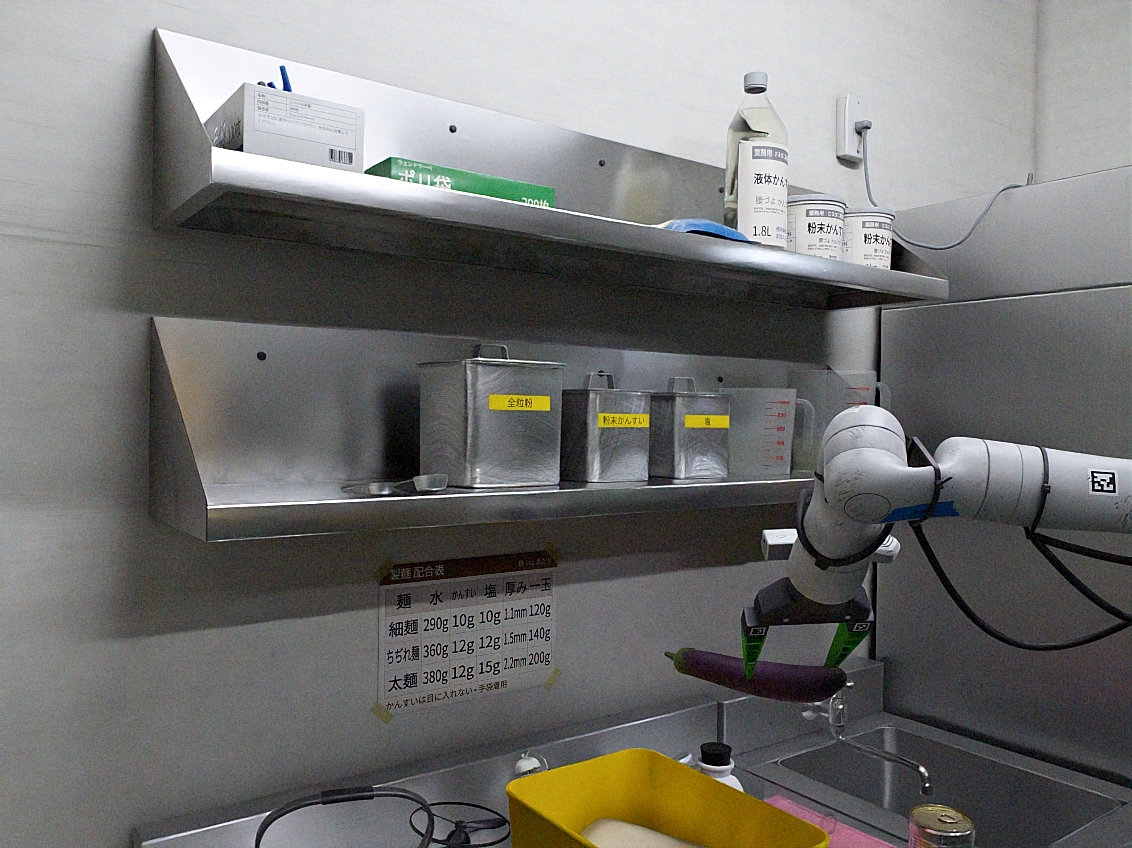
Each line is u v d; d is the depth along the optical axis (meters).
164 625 1.068
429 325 1.270
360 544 1.213
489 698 1.337
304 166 0.894
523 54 1.356
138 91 1.043
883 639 1.842
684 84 1.552
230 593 1.113
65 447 1.004
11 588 0.975
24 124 0.976
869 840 1.249
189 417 1.078
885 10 1.889
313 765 1.178
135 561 1.048
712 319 1.600
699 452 1.314
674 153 1.540
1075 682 1.535
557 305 1.400
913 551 1.788
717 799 1.078
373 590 1.225
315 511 0.906
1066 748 1.546
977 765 1.583
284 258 1.147
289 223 1.146
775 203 1.416
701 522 1.591
